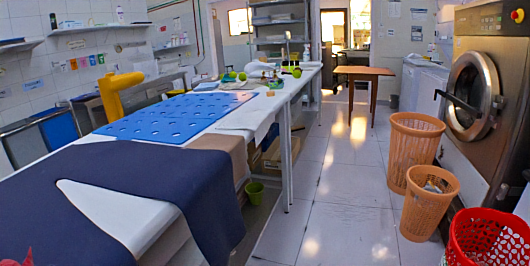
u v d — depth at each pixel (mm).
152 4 4443
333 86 4611
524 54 645
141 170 535
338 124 3077
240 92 1367
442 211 1014
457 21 1248
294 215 1526
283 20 3451
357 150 2337
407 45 3269
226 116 924
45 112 1603
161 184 470
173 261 761
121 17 2230
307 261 1161
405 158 1572
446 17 1660
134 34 2583
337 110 3669
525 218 678
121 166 559
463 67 1148
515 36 704
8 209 358
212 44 4421
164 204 416
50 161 604
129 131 826
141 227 355
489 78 861
